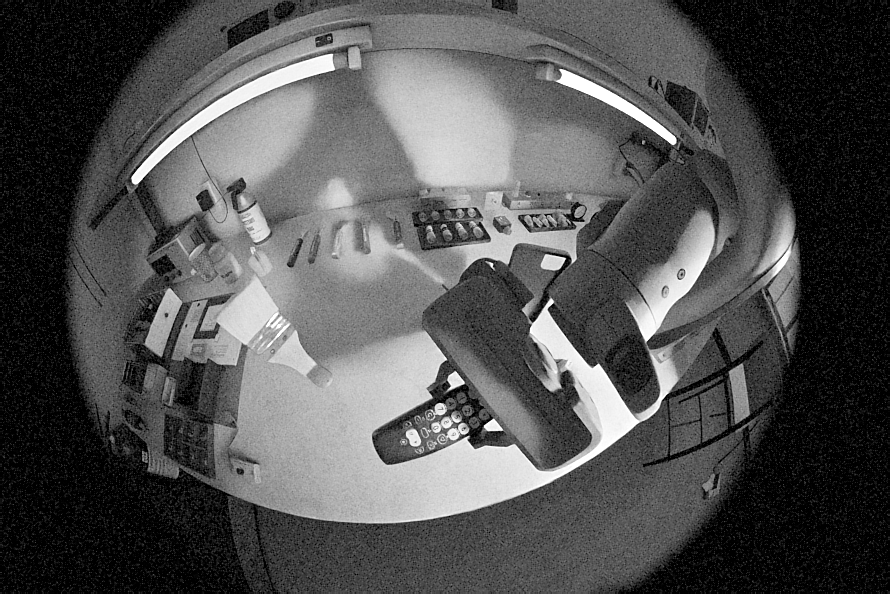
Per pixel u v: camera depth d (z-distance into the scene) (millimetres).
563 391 134
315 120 425
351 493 186
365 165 561
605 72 191
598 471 643
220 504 278
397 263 463
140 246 339
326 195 599
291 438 226
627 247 104
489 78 417
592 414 115
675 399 761
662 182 87
